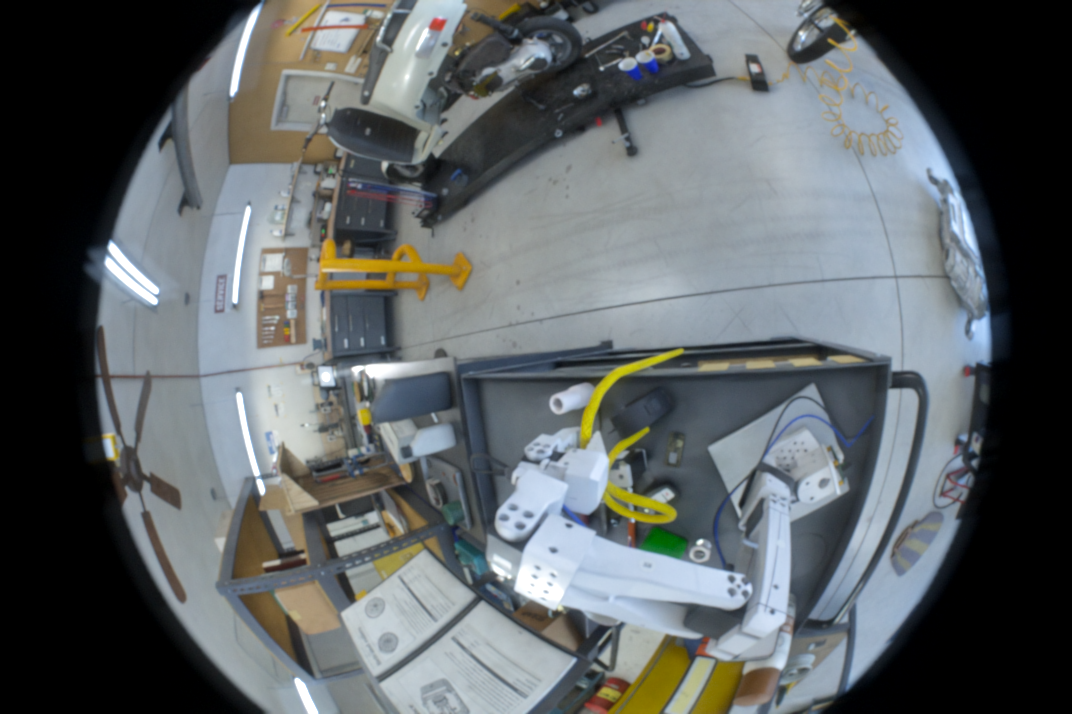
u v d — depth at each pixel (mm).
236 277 1562
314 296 2682
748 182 796
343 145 1153
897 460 389
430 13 461
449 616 306
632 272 1217
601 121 1178
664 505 260
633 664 1280
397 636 259
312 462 2371
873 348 525
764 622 64
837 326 643
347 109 1031
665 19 588
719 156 848
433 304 2434
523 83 1259
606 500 349
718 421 313
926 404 78
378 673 176
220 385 1653
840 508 181
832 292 642
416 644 248
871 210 420
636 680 595
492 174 1581
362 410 545
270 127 1303
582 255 1381
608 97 942
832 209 566
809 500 169
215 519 967
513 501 151
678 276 1078
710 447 312
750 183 791
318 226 2421
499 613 308
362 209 2648
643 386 382
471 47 777
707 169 900
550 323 1562
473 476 700
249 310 1992
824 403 215
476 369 759
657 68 732
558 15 1006
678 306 1095
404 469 1047
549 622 551
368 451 1351
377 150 1336
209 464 1263
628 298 1245
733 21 436
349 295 2591
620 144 1140
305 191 2396
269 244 2124
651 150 1046
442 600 339
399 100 952
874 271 481
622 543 418
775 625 59
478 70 932
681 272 1067
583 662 212
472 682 188
